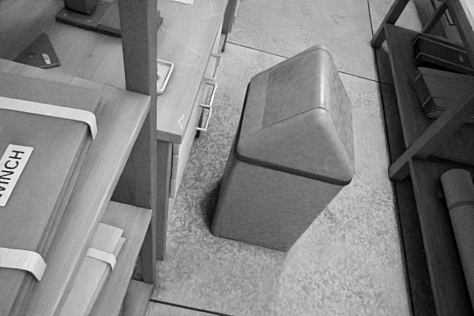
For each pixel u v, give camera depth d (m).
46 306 0.316
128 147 0.437
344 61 2.517
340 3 3.010
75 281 0.618
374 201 1.830
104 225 0.688
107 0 0.960
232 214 1.344
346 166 1.011
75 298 0.603
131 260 0.705
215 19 1.011
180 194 1.625
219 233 1.500
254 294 1.426
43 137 0.376
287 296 1.448
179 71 0.853
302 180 1.092
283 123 0.946
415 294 1.569
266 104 1.053
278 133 0.946
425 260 1.683
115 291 0.666
